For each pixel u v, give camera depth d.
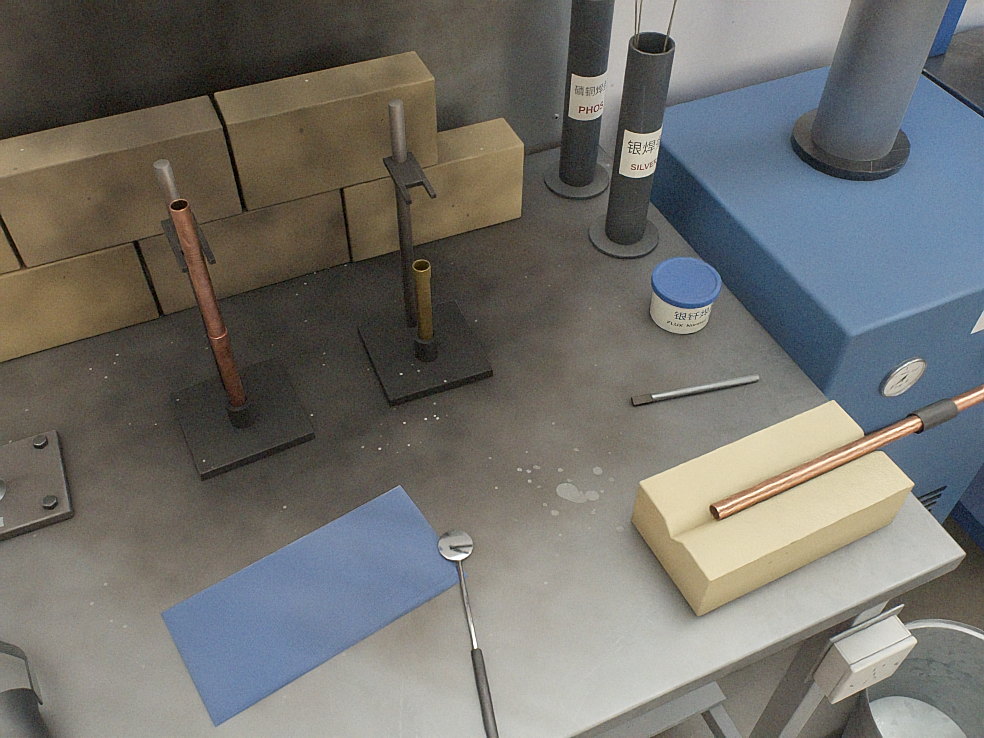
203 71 1.039
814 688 1.115
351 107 1.000
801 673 1.122
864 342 1.020
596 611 0.843
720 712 1.441
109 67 0.993
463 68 1.178
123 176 0.945
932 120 1.270
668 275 1.065
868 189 1.166
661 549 0.862
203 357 1.046
